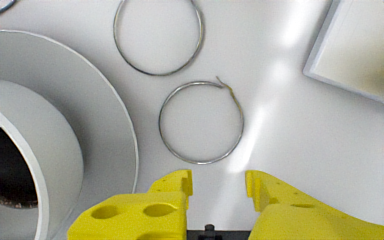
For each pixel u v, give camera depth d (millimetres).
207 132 172
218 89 167
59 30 166
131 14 162
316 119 167
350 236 51
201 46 163
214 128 171
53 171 114
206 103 169
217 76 164
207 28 161
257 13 158
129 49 166
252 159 174
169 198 63
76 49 167
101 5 162
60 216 122
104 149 167
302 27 158
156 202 59
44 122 122
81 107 164
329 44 145
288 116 167
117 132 160
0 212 164
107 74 169
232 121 170
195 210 182
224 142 173
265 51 161
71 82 159
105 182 169
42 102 133
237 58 163
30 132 110
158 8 160
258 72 164
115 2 161
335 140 169
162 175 179
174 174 120
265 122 169
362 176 172
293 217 51
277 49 161
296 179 175
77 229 50
